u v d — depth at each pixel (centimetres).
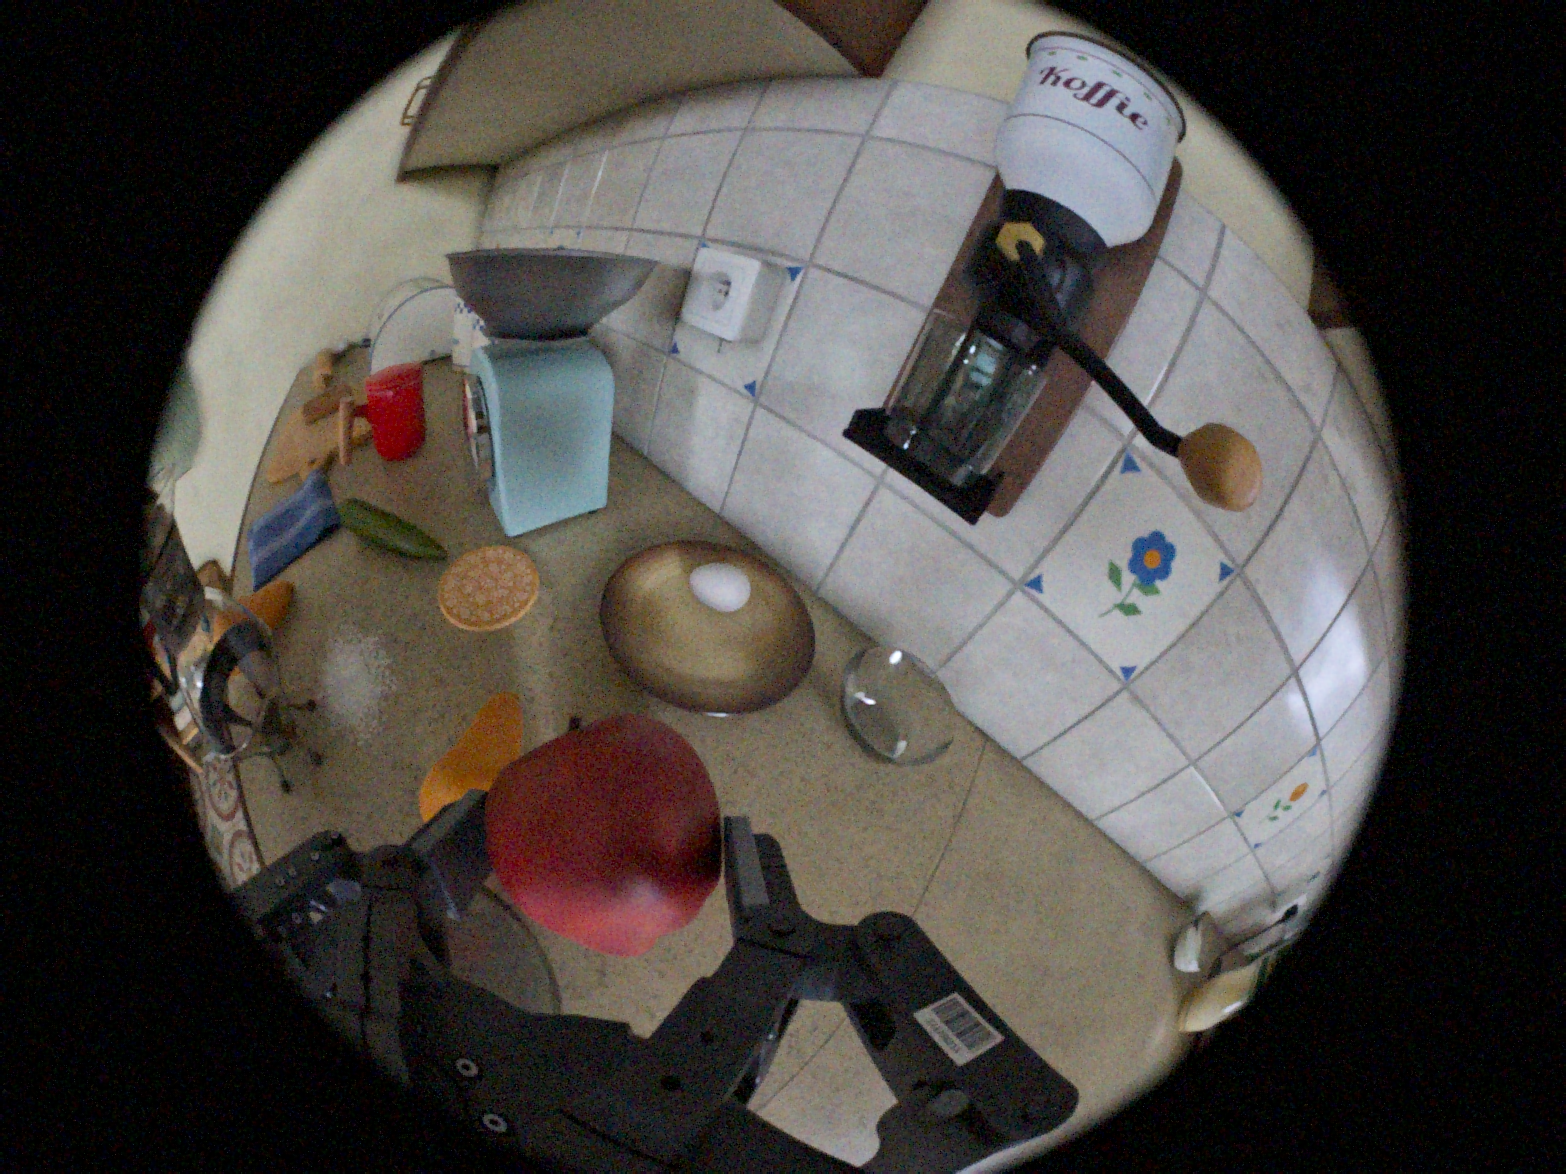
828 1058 11.4
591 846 6.1
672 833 7.2
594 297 23.1
